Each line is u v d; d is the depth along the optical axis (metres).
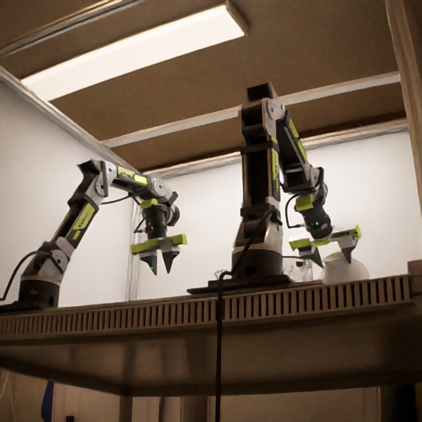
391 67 2.834
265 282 0.980
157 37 2.593
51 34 1.561
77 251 2.005
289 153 1.385
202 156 3.738
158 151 3.709
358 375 1.700
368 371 1.626
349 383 1.720
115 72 2.840
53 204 1.928
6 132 1.767
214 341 1.216
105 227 2.176
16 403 3.762
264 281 0.981
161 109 3.267
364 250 1.901
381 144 2.009
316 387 1.761
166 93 3.122
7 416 3.760
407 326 1.081
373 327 1.084
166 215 1.761
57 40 2.701
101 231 2.150
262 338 1.179
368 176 1.989
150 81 3.022
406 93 0.989
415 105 0.981
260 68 2.900
